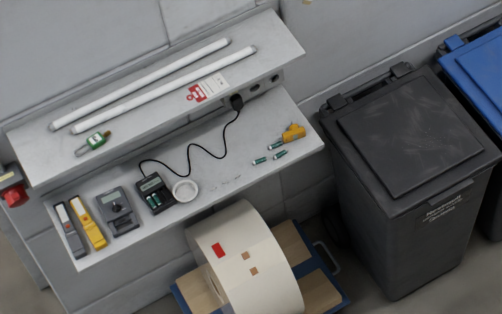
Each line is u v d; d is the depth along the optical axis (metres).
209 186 3.290
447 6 3.732
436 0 3.663
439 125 3.553
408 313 4.126
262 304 3.637
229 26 3.133
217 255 3.618
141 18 2.907
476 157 3.494
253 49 3.054
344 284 4.213
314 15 3.337
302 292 4.046
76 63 2.900
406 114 3.586
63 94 2.973
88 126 2.925
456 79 3.691
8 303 4.233
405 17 3.636
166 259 3.997
